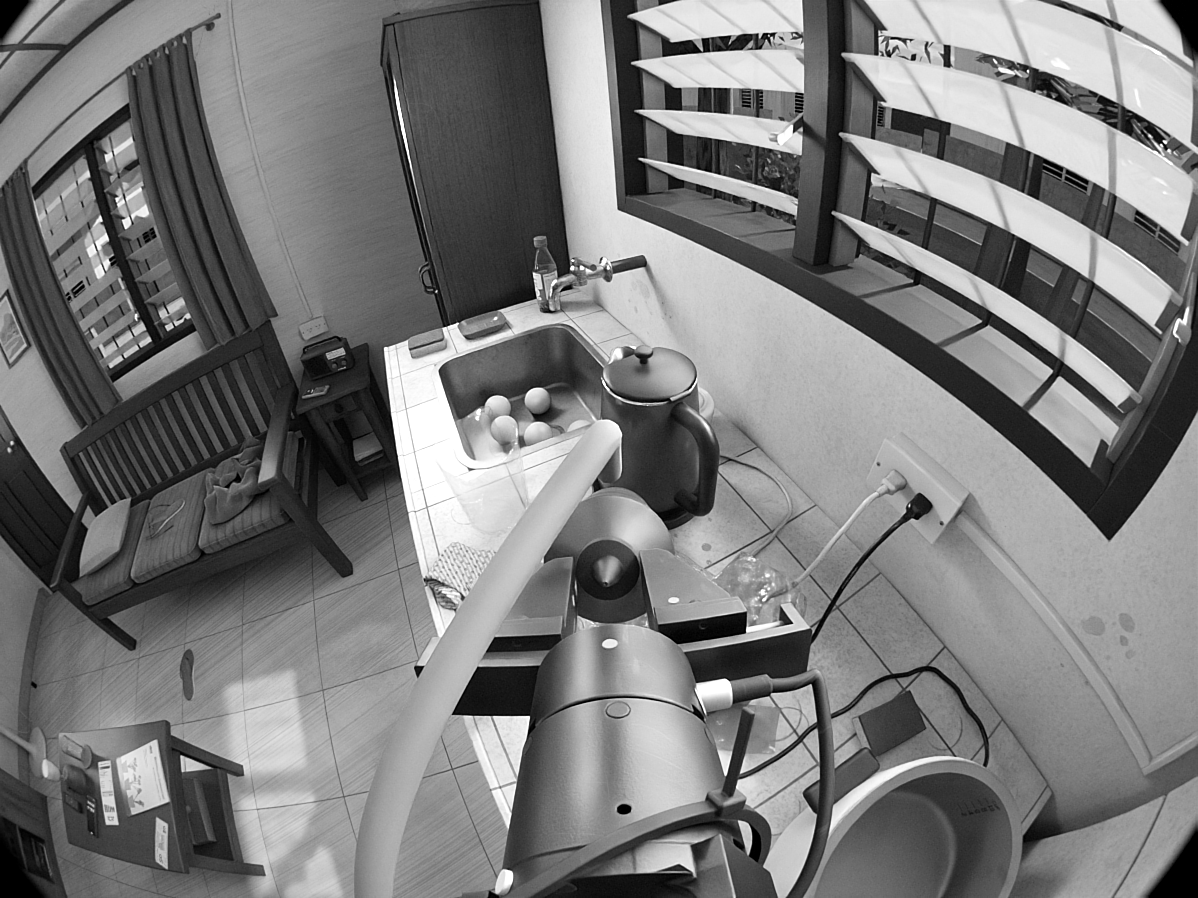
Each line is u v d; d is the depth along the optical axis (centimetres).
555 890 5.4
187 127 82.8
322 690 123.0
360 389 156.7
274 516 129.2
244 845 72.6
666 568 21.4
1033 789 23.9
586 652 13.0
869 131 39.5
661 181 83.4
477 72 82.1
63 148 50.0
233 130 100.0
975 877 15.5
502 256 117.2
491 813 95.8
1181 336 9.9
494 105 89.6
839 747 38.1
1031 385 31.1
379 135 131.3
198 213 106.4
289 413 145.4
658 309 90.3
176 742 71.3
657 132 75.9
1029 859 16.6
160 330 129.4
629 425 54.4
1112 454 22.1
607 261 83.3
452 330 115.4
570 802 7.4
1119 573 19.2
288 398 150.7
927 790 26.7
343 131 123.6
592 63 70.6
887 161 37.3
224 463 150.7
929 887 19.0
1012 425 30.5
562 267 127.2
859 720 38.4
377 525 177.9
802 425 62.4
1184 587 10.8
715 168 74.8
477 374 109.4
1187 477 11.4
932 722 36.9
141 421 139.2
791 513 63.0
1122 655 17.4
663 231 76.9
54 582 80.7
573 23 68.2
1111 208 17.5
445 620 55.5
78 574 145.0
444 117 86.6
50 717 70.5
